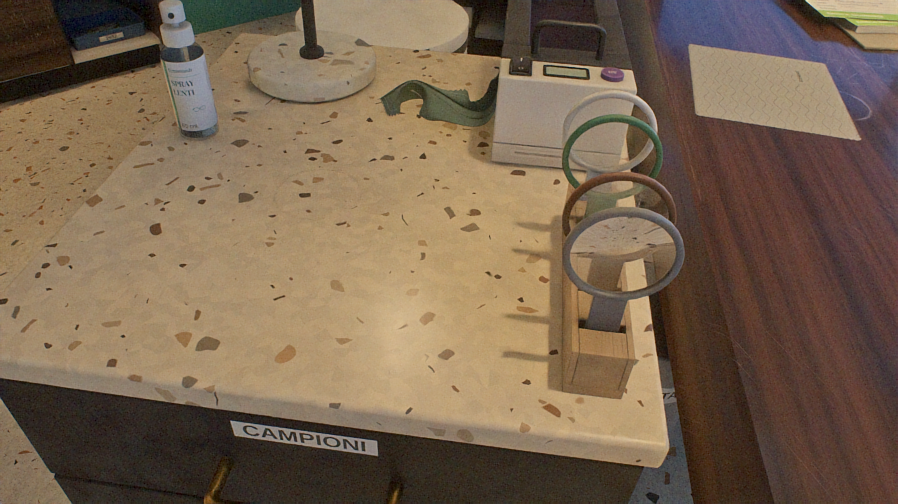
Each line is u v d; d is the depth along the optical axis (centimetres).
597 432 35.2
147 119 198.0
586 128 38.3
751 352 38.8
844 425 35.1
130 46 212.9
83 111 199.9
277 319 40.3
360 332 39.8
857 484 32.4
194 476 44.5
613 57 52.7
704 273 44.5
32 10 187.8
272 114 58.9
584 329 36.0
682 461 117.9
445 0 120.8
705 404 38.2
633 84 49.2
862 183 53.3
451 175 53.0
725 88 65.1
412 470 40.5
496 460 38.6
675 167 54.8
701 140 57.2
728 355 38.8
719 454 35.5
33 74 203.1
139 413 40.1
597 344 35.2
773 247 46.4
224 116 58.3
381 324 40.4
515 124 51.6
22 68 194.0
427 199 50.4
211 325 39.6
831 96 65.1
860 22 77.6
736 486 33.5
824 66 70.5
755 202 50.5
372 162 53.8
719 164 54.4
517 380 37.6
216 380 36.6
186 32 49.8
